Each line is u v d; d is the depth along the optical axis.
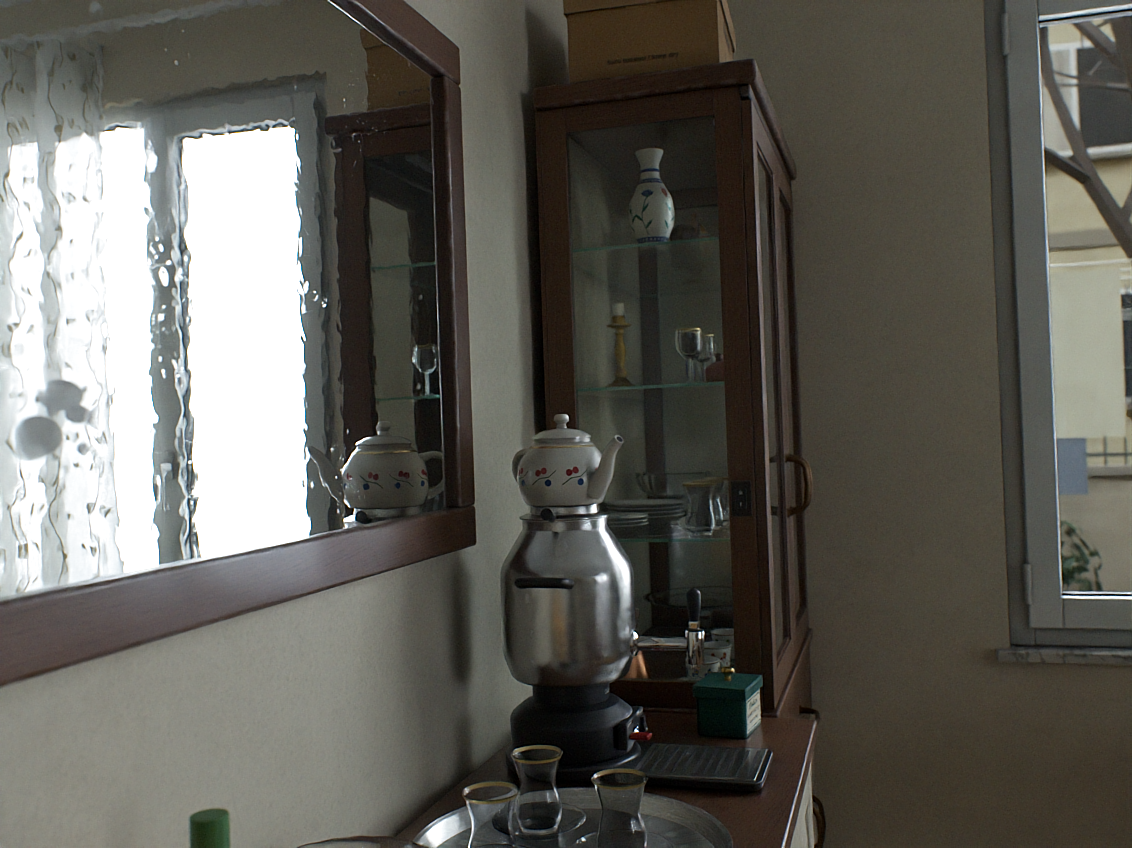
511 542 1.794
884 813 2.490
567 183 1.906
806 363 2.544
